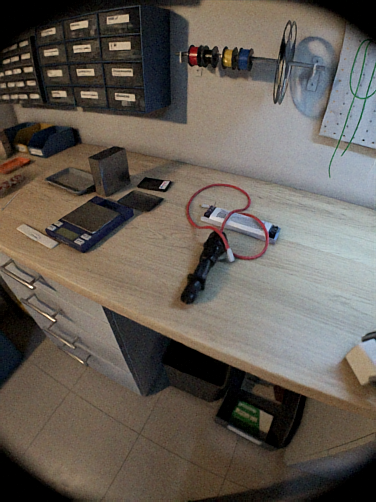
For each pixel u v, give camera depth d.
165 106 0.730
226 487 0.837
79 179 0.757
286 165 0.726
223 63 0.528
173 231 0.576
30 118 1.058
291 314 0.416
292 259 0.517
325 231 0.594
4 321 1.341
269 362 0.353
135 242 0.543
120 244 0.537
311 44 0.509
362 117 0.544
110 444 0.940
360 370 0.322
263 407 1.069
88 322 0.673
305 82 0.570
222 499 0.802
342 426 0.586
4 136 0.868
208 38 0.594
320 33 0.484
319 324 0.402
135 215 0.620
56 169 0.817
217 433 0.991
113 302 0.425
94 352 0.883
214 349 0.370
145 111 0.656
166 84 0.693
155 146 0.881
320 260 0.517
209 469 0.887
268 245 0.549
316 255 0.529
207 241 0.490
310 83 0.564
